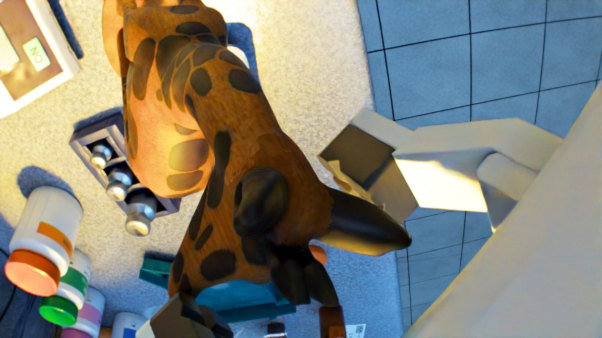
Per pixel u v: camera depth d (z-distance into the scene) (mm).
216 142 82
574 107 1542
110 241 498
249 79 89
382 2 1230
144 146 153
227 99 83
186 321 78
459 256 2210
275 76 357
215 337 85
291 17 321
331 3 314
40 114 360
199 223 86
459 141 71
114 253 515
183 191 172
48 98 349
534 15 1258
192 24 129
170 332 79
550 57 1375
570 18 1260
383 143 82
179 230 488
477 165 72
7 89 290
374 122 87
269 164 71
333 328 690
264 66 349
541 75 1432
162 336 79
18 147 385
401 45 1339
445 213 1940
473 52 1360
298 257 70
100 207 454
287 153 74
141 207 404
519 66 1402
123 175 383
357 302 631
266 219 57
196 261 85
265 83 361
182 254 91
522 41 1330
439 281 2378
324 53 344
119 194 377
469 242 2126
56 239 390
